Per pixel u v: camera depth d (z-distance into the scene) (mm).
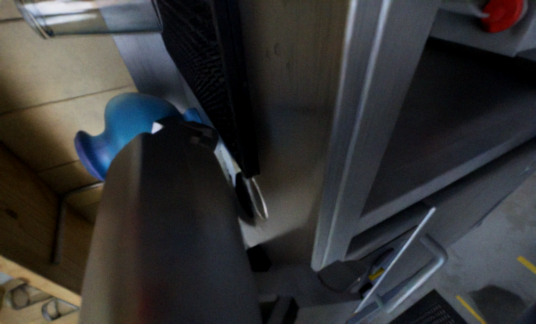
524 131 314
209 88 203
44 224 496
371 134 103
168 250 51
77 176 595
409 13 70
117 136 375
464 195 321
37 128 490
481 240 960
